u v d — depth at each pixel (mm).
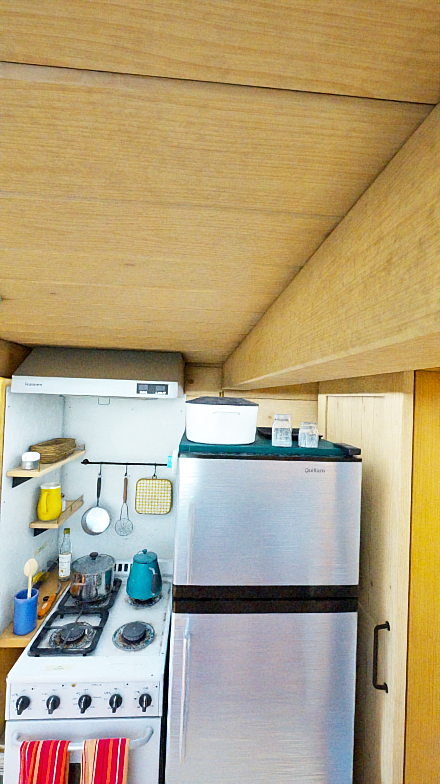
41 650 1212
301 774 1093
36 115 229
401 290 233
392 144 243
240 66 190
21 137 249
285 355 538
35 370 1302
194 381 1901
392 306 243
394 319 240
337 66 188
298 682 1098
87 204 335
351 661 1115
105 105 219
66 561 1681
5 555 1314
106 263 487
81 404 1854
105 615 1416
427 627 1095
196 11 163
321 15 163
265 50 180
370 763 1209
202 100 213
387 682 1108
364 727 1261
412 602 1093
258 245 412
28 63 192
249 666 1088
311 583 1107
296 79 196
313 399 1946
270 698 1091
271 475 1105
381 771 1121
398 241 239
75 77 203
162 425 1882
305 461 1113
